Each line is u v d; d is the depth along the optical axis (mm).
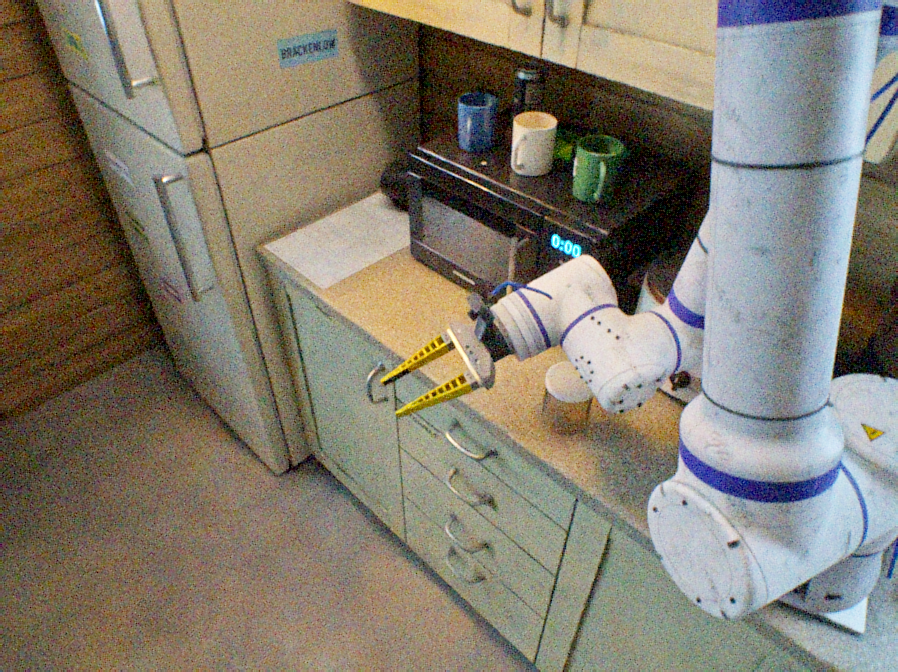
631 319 884
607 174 1082
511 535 1305
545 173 1202
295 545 1917
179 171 1359
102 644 1690
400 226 1570
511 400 1136
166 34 1161
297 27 1343
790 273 522
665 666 1134
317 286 1389
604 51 957
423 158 1262
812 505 605
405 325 1290
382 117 1637
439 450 1357
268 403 1853
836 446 599
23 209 1979
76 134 1986
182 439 2223
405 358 1219
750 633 908
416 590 1811
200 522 1975
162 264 1825
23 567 1855
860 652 802
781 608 848
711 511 637
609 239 1070
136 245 1943
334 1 1375
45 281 2138
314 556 1890
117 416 2302
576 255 1084
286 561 1877
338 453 1877
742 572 616
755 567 613
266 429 1903
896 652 801
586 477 1011
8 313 2099
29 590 1801
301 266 1442
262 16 1276
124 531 1949
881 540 747
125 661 1657
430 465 1427
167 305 2020
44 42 1802
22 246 2030
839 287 537
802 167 483
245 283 1583
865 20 442
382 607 1773
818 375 567
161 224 1643
